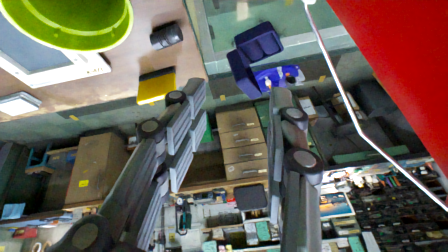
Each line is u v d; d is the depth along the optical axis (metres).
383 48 0.153
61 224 2.575
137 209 0.093
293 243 0.067
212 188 2.018
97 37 0.205
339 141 2.558
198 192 2.105
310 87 2.373
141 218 0.102
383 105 2.176
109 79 0.380
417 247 1.777
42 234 2.638
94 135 2.625
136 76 0.380
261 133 2.212
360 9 0.170
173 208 2.506
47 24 0.193
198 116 0.173
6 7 0.161
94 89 0.398
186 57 0.353
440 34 0.113
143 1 0.268
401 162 1.851
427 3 0.118
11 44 0.285
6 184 2.576
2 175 2.556
